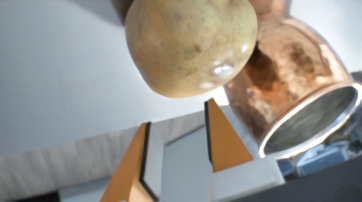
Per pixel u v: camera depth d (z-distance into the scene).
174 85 0.188
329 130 0.290
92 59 0.239
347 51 0.389
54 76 0.235
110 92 0.274
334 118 0.288
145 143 0.123
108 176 2.260
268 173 0.081
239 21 0.178
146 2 0.176
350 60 0.411
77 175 2.089
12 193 1.945
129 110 0.303
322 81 0.226
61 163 1.913
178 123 2.098
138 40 0.182
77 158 1.941
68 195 2.117
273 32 0.250
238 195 0.080
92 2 0.204
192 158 2.135
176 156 2.164
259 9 0.272
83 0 0.200
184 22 0.166
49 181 2.010
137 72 0.270
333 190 0.062
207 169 2.078
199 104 0.342
